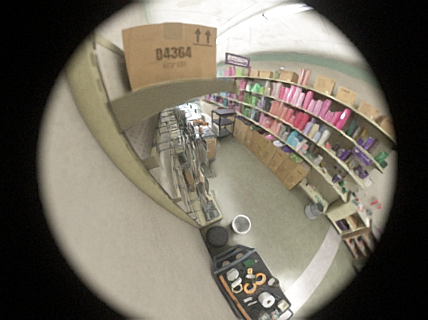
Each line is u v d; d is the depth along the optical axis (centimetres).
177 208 48.2
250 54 207.4
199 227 131.7
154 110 16.0
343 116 71.9
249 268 54.5
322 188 164.4
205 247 110.8
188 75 19.8
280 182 222.4
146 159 23.6
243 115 335.4
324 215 139.9
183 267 26.2
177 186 50.4
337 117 83.4
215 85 17.8
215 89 18.5
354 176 70.5
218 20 59.2
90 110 7.5
